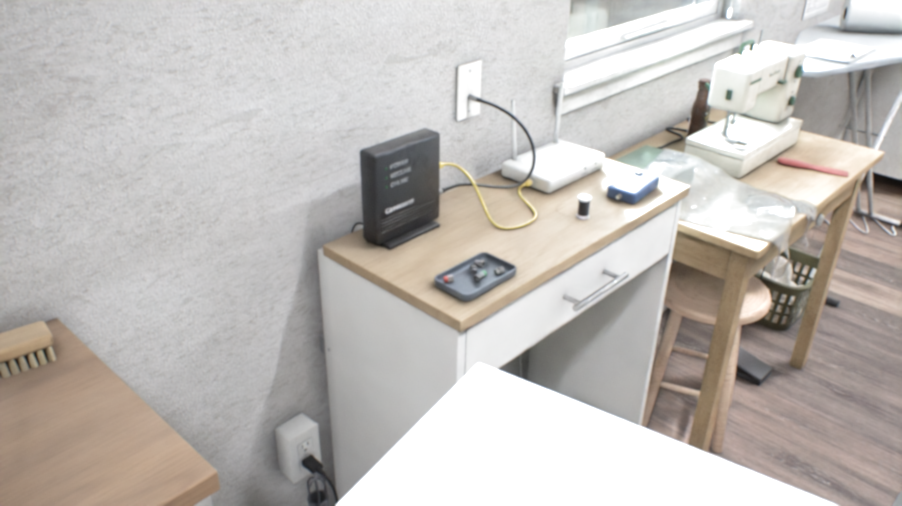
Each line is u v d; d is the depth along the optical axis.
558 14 1.724
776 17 2.609
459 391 0.845
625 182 1.581
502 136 1.732
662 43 2.148
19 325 1.077
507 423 0.802
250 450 1.500
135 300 1.197
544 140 1.859
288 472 1.553
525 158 1.661
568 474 0.741
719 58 2.400
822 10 2.884
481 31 1.558
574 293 1.448
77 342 1.058
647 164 1.898
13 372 0.994
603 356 1.953
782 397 2.370
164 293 1.231
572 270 1.411
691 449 0.774
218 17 1.131
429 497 0.714
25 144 0.998
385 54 1.393
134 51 1.059
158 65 1.091
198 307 1.289
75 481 0.840
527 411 0.819
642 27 2.117
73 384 0.981
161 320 1.245
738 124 2.109
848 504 2.003
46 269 1.077
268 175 1.298
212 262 1.278
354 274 1.360
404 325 1.307
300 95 1.288
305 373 1.536
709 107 2.141
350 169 1.430
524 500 0.712
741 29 2.360
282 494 1.615
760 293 2.043
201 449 1.406
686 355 2.547
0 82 0.951
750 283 2.086
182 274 1.243
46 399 0.955
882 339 2.645
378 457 1.530
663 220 1.624
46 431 0.906
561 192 1.599
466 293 1.251
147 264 1.190
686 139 2.015
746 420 2.277
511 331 1.329
